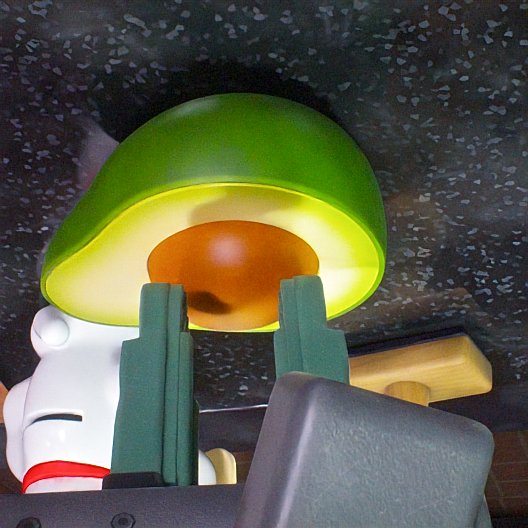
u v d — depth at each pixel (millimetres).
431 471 124
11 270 424
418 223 377
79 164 364
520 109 325
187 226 305
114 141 353
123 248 317
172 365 259
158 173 294
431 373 429
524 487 2922
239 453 2880
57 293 341
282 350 263
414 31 302
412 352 433
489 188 358
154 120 309
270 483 125
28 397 420
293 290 280
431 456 124
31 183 375
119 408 247
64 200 382
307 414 123
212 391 496
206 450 552
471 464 125
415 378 434
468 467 124
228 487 215
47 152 360
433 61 311
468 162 347
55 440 406
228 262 299
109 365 422
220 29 308
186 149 292
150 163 296
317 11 299
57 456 406
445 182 357
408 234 383
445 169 351
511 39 302
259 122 294
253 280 300
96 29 311
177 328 270
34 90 335
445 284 407
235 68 320
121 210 301
